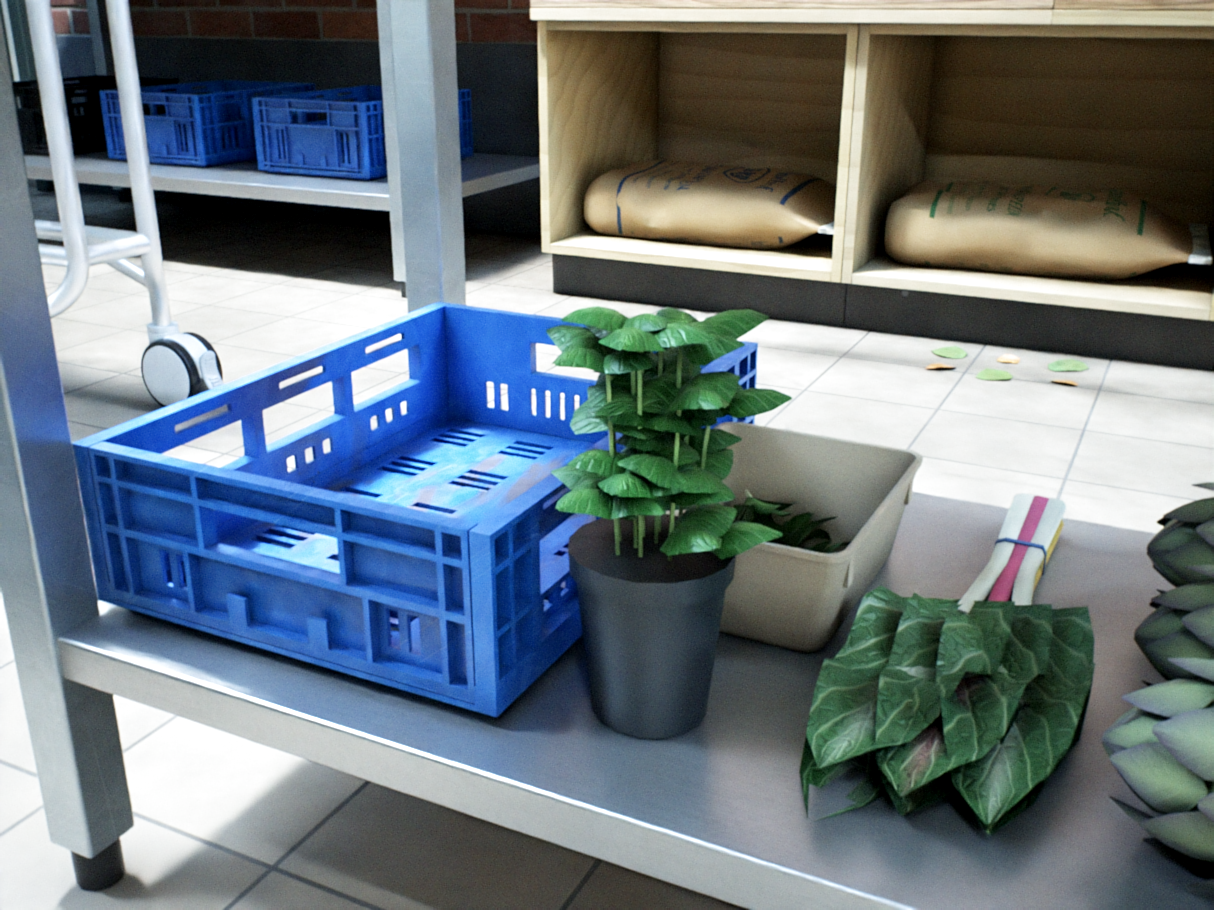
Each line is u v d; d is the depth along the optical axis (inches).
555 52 89.17
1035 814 22.98
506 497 36.18
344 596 26.87
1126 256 78.23
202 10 128.09
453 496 36.26
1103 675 27.61
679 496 23.60
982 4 73.00
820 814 23.00
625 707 25.11
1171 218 86.49
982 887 21.12
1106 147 91.58
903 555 33.48
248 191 98.27
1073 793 23.57
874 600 28.17
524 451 40.75
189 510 28.30
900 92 86.99
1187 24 68.53
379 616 26.58
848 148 80.35
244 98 108.95
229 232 120.48
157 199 139.52
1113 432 65.58
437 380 41.86
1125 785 23.80
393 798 36.12
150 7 131.21
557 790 23.71
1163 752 20.58
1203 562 28.23
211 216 129.02
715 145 105.51
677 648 24.34
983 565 32.88
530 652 26.48
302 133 100.50
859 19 76.49
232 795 36.27
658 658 24.37
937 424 66.87
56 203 137.22
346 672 27.20
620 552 24.75
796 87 100.72
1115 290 78.09
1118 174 91.79
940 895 20.94
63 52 138.85
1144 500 56.89
